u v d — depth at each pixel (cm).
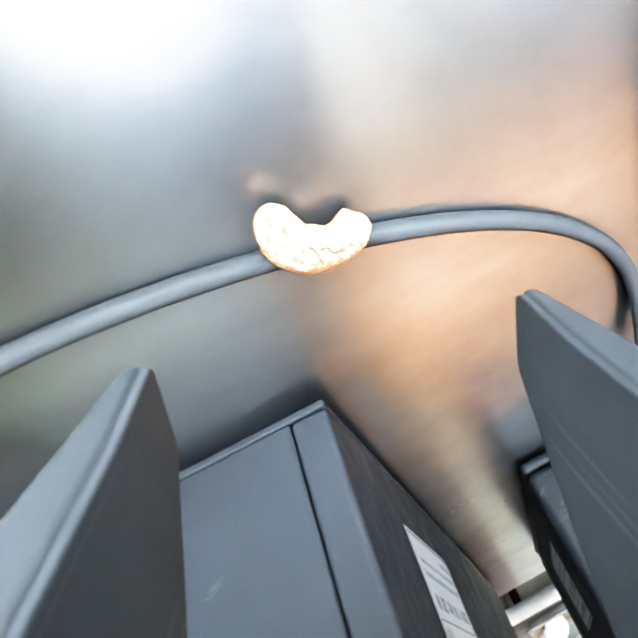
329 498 14.8
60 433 14.2
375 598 13.0
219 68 9.7
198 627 13.5
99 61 8.9
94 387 13.6
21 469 14.5
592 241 17.2
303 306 14.7
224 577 14.1
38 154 9.5
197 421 16.1
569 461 6.2
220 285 12.3
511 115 13.2
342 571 13.5
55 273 11.1
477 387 21.8
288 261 11.5
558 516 26.6
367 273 14.8
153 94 9.6
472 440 25.1
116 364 13.4
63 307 11.7
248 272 12.4
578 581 26.7
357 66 10.8
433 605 17.4
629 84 14.1
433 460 24.8
